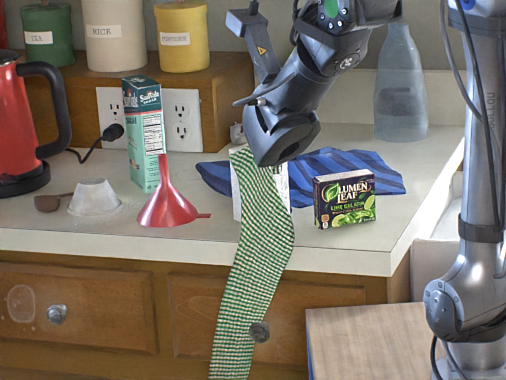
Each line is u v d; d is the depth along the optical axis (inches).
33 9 89.89
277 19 91.93
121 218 74.29
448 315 54.32
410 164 81.09
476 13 50.06
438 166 80.31
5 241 74.43
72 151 88.34
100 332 75.03
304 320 70.26
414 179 78.04
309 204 74.17
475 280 54.51
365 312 65.01
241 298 69.81
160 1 94.52
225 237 70.09
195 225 72.31
